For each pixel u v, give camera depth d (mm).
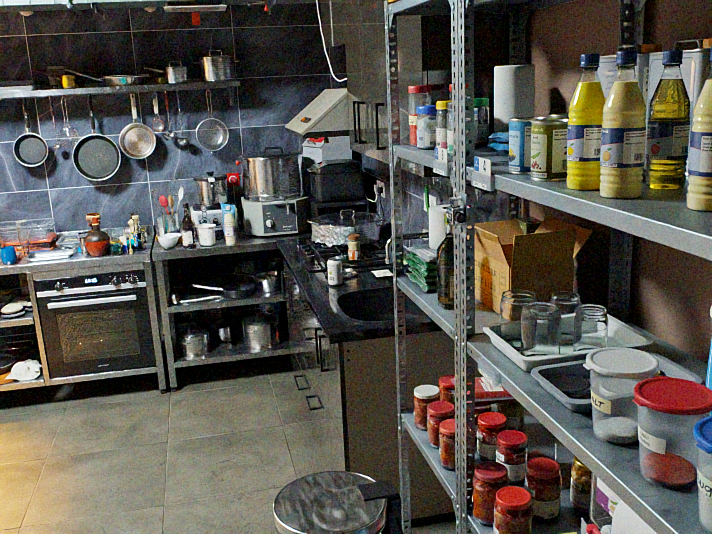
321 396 3197
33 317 3997
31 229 4415
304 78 4570
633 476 1107
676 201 1075
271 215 4263
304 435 3686
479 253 1964
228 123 4531
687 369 1490
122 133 4313
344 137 4451
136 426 3862
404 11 2120
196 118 4479
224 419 3902
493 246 1831
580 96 1178
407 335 2679
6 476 3400
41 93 3996
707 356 1547
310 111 3592
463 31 1527
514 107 1909
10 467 3482
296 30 4486
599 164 1196
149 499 3164
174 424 3868
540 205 2250
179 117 4454
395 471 2811
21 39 4145
